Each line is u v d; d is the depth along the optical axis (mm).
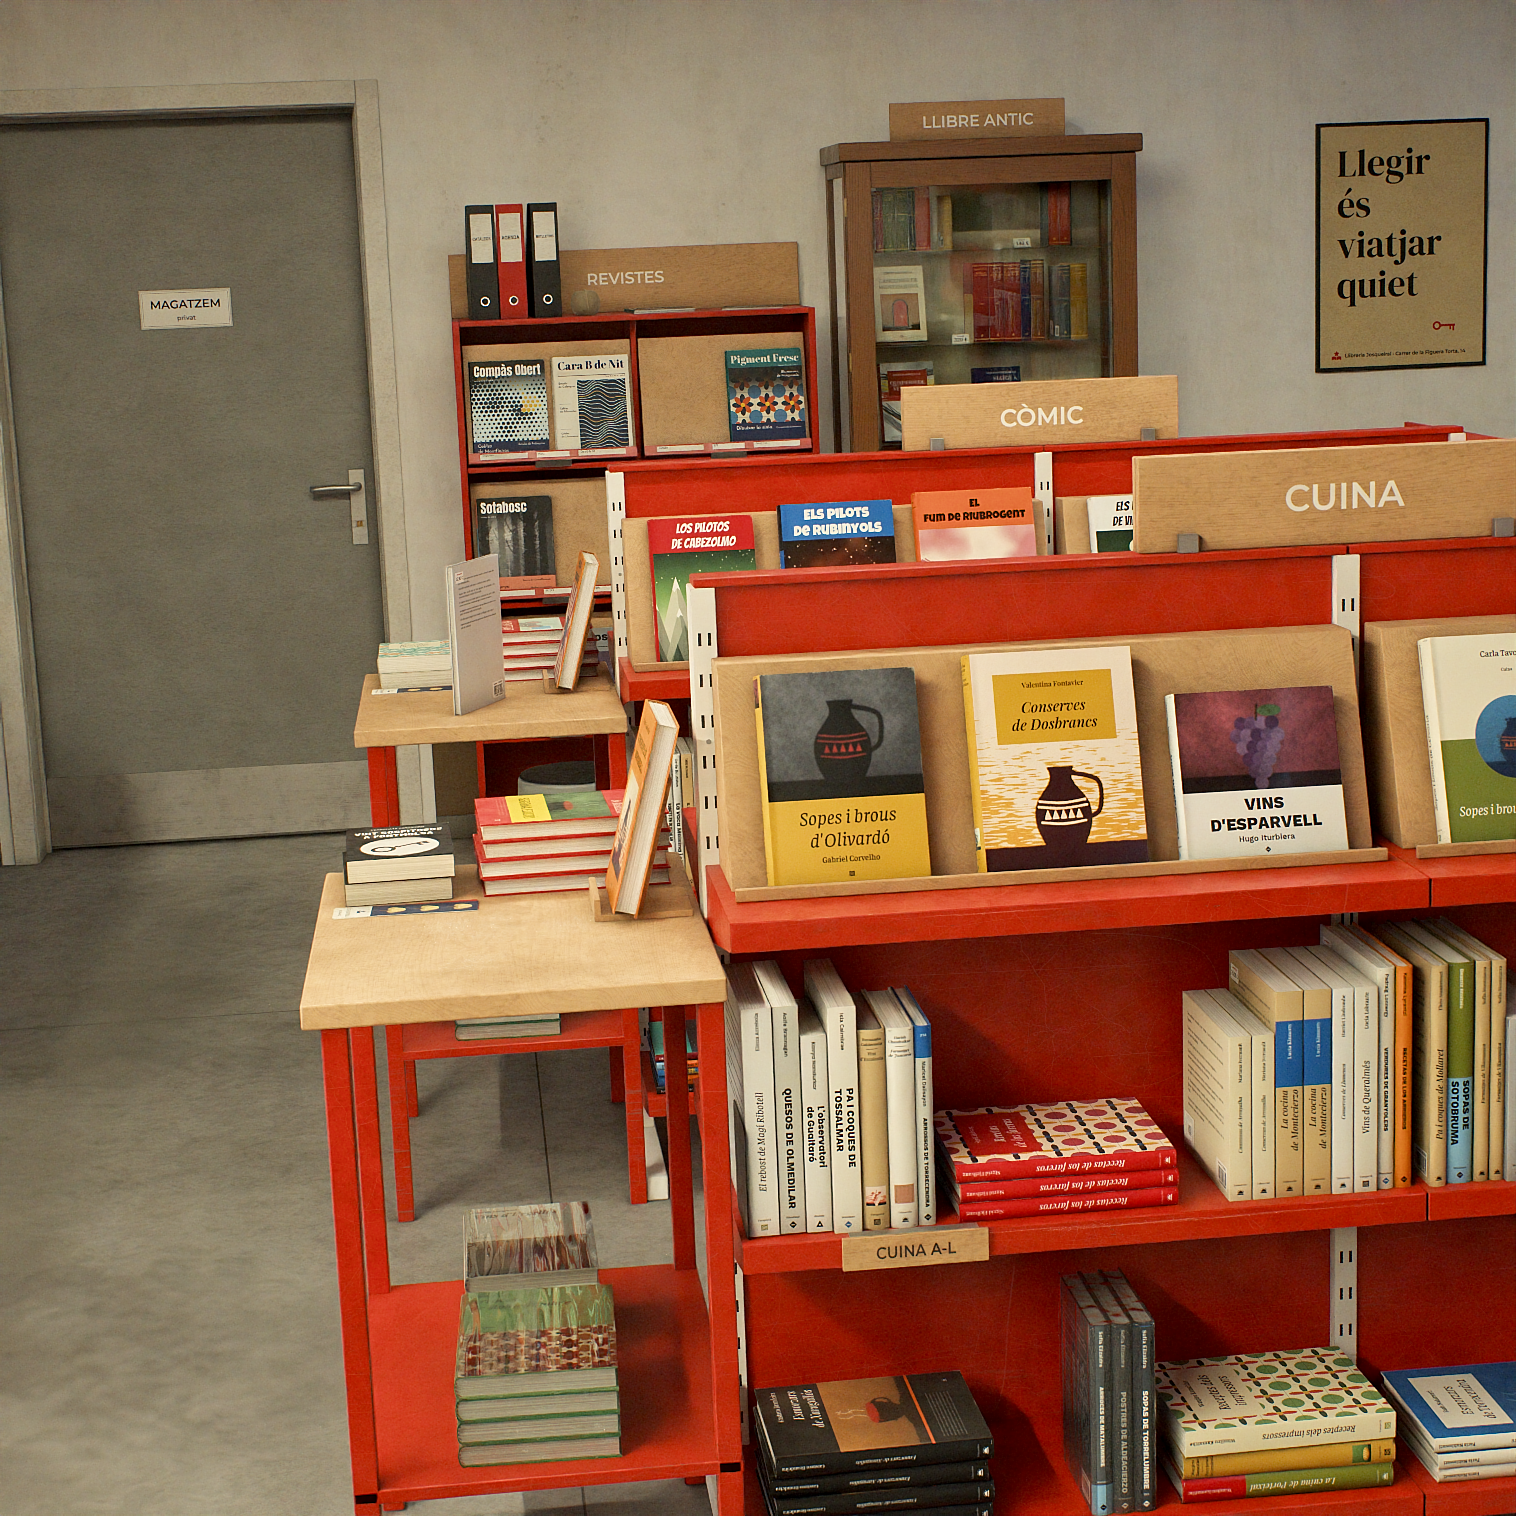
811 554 4803
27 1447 3918
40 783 7839
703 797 3231
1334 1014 3087
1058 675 3140
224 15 7398
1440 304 7927
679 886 3396
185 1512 3695
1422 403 7990
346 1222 2981
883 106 7650
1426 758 3207
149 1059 5805
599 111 7561
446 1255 4606
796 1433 3170
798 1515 3121
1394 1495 3189
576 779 6520
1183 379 7893
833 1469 3116
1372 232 7864
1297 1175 3120
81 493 7737
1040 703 3133
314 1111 5409
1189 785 3142
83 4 7350
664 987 2964
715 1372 3064
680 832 4715
